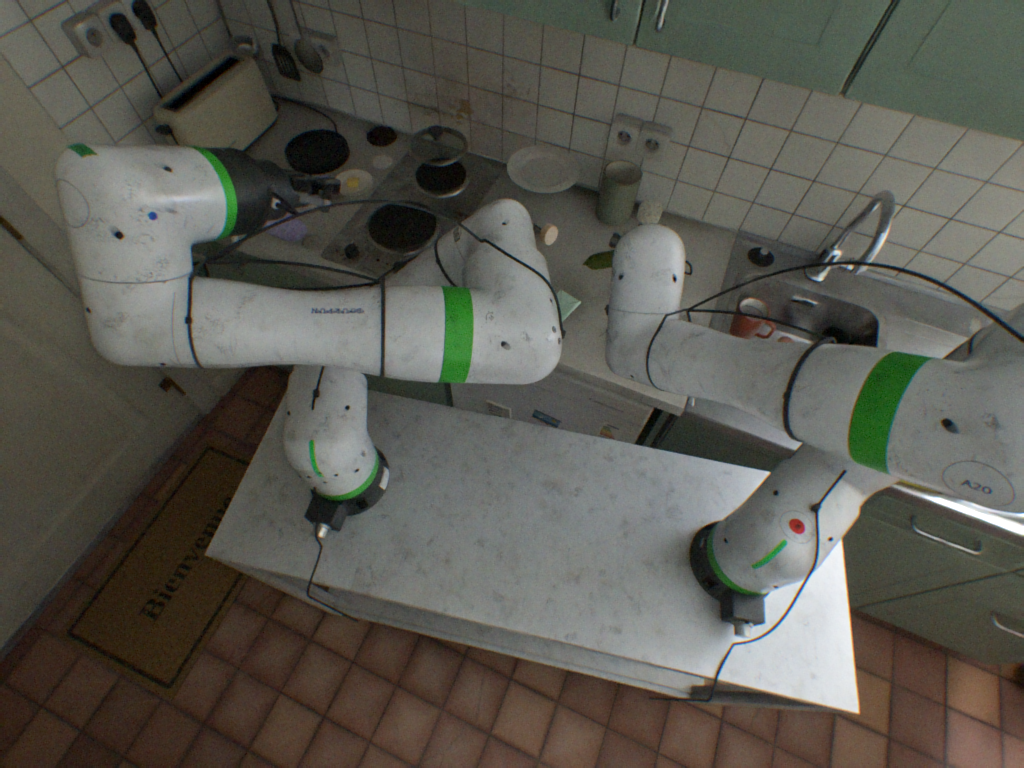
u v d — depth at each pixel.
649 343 0.733
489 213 0.753
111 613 1.735
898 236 1.261
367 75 1.514
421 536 1.006
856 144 1.139
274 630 1.725
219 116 1.424
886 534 1.261
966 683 1.687
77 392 1.571
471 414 1.139
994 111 0.739
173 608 1.747
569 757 1.568
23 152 1.234
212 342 0.568
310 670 1.669
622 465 1.087
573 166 1.408
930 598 1.428
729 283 1.344
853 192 1.222
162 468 1.997
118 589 1.773
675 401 1.160
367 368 0.630
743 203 1.356
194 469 1.991
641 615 0.943
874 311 1.305
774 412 0.594
